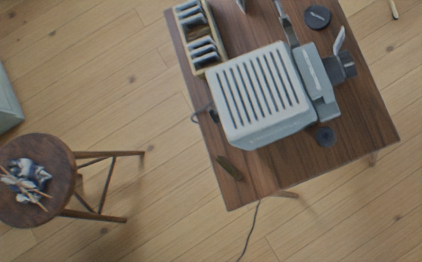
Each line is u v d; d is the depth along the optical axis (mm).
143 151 1594
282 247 1512
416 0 1747
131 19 1742
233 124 629
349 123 769
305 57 669
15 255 1511
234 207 735
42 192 1117
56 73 1688
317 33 814
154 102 1651
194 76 795
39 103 1657
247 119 630
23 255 1510
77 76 1683
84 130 1627
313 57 669
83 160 1597
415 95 1646
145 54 1702
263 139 688
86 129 1628
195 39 801
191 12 777
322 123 770
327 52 804
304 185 1566
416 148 1595
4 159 1140
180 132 1620
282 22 725
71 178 1128
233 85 644
